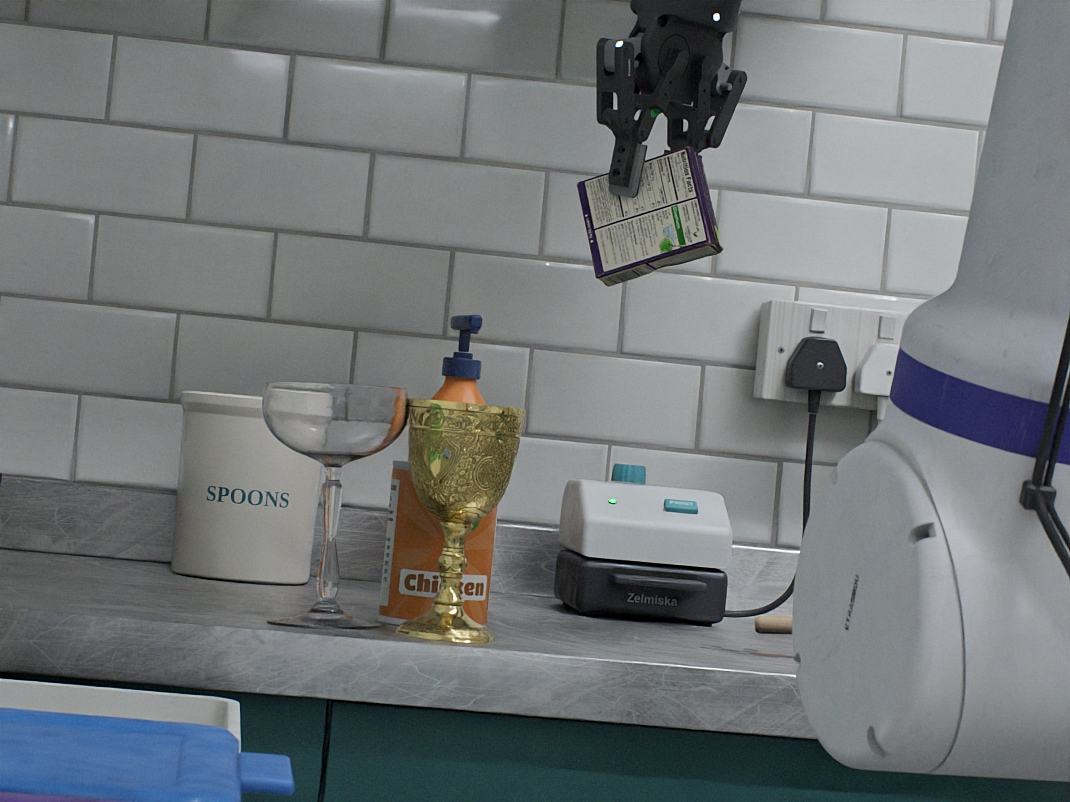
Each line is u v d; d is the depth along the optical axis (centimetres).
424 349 225.9
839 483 128.2
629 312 228.0
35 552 220.5
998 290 120.6
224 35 224.1
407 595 176.1
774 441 229.4
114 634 162.1
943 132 231.3
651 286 228.2
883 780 171.4
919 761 122.6
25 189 222.1
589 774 169.2
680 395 228.5
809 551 130.9
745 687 166.6
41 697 157.0
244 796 166.7
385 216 225.6
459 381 209.5
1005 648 119.3
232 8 224.2
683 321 228.5
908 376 123.2
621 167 179.5
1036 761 123.6
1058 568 119.2
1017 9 120.6
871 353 223.1
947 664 118.6
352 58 225.6
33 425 222.1
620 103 177.0
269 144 224.6
